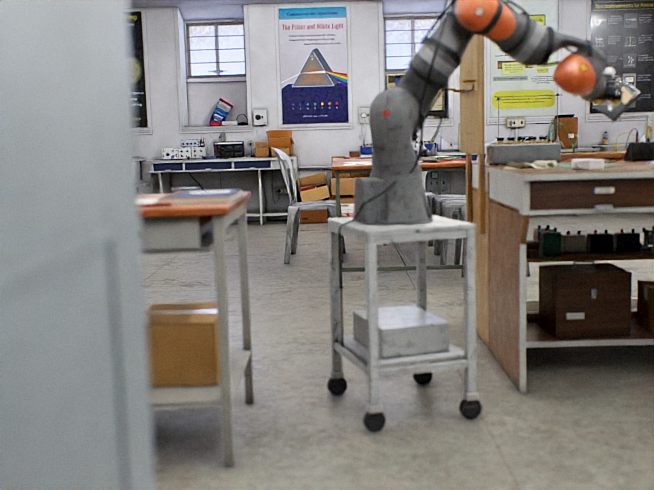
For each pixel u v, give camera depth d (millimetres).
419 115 2649
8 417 614
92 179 840
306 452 2450
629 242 3588
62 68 757
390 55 9421
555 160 3462
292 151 9126
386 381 3130
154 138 9197
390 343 2641
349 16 8994
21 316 644
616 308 3216
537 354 3447
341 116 9140
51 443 703
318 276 5511
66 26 772
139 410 1009
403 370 2597
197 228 2280
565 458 2352
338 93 9107
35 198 681
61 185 746
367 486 2202
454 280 5219
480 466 2312
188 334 2453
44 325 694
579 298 3207
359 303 4590
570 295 3204
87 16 839
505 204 3109
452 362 2645
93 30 858
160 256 6674
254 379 3204
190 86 9409
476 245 3786
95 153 853
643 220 8259
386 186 2664
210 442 2553
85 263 810
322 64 9067
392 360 2622
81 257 798
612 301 3212
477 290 3792
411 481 2226
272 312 4420
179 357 2463
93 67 855
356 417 2741
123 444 924
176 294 5013
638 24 8978
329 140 9181
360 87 9101
